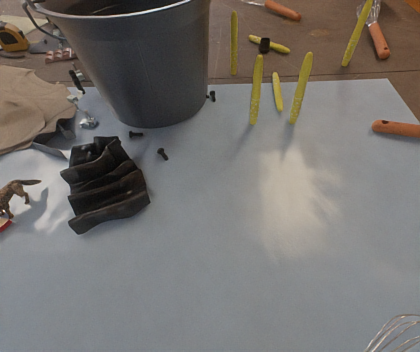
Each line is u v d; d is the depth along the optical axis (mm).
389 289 308
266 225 371
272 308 302
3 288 340
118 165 454
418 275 317
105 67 415
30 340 300
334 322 290
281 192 406
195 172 445
